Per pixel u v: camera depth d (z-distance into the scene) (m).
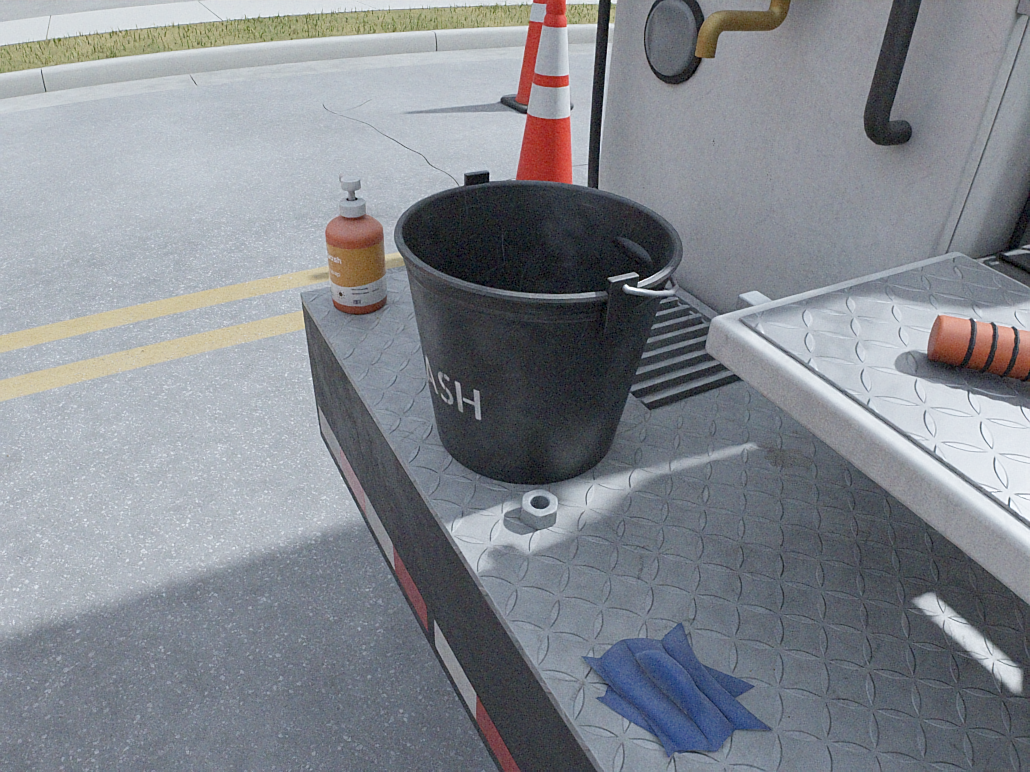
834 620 0.569
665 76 0.945
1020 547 0.349
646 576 0.601
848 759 0.472
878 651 0.546
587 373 0.597
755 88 0.826
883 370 0.467
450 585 0.672
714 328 0.519
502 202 0.730
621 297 0.544
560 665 0.528
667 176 1.006
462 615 0.663
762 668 0.532
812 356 0.476
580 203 0.727
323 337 0.900
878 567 0.617
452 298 0.561
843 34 0.704
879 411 0.429
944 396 0.446
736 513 0.666
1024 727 0.490
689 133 0.944
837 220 0.776
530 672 0.539
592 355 0.585
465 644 0.681
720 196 0.926
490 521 0.644
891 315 0.530
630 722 0.493
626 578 0.598
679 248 0.611
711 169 0.927
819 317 0.521
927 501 0.394
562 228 0.744
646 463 0.717
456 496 0.667
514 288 0.778
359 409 0.819
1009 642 0.553
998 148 0.648
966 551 0.378
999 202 0.703
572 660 0.532
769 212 0.860
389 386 0.801
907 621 0.570
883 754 0.475
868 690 0.517
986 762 0.468
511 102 4.465
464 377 0.613
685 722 0.481
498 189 0.722
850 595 0.591
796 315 0.521
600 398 0.630
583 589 0.587
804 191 0.806
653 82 0.978
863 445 0.426
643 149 1.036
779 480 0.705
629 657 0.522
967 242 0.711
